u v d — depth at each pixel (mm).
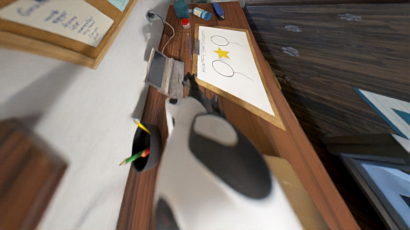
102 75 402
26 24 261
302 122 902
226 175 193
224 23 711
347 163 741
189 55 651
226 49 605
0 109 256
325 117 901
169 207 194
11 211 166
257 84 501
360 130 865
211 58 599
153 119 548
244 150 206
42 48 273
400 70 976
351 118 889
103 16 394
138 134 486
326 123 889
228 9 772
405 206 683
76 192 364
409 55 1012
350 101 924
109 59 424
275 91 485
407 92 923
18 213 162
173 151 233
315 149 850
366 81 963
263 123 452
